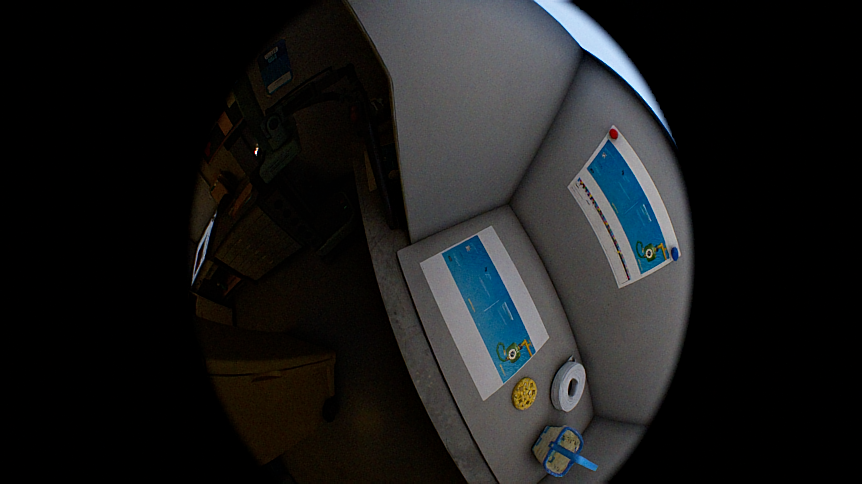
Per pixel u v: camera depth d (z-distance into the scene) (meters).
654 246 0.129
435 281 0.495
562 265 0.461
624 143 0.139
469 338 0.443
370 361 1.126
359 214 1.599
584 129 0.226
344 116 1.120
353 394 0.998
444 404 0.387
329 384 0.922
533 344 0.444
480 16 0.080
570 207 0.366
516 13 0.068
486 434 0.335
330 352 1.018
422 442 0.910
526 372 0.411
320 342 1.107
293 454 0.523
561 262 0.462
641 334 0.169
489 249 0.551
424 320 0.451
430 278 0.497
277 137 0.389
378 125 0.841
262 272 1.080
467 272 0.514
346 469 0.661
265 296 1.125
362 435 0.862
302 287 1.252
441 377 0.417
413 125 0.208
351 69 0.527
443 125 0.230
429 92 0.171
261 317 1.030
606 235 0.272
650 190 0.112
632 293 0.209
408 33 0.089
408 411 1.010
